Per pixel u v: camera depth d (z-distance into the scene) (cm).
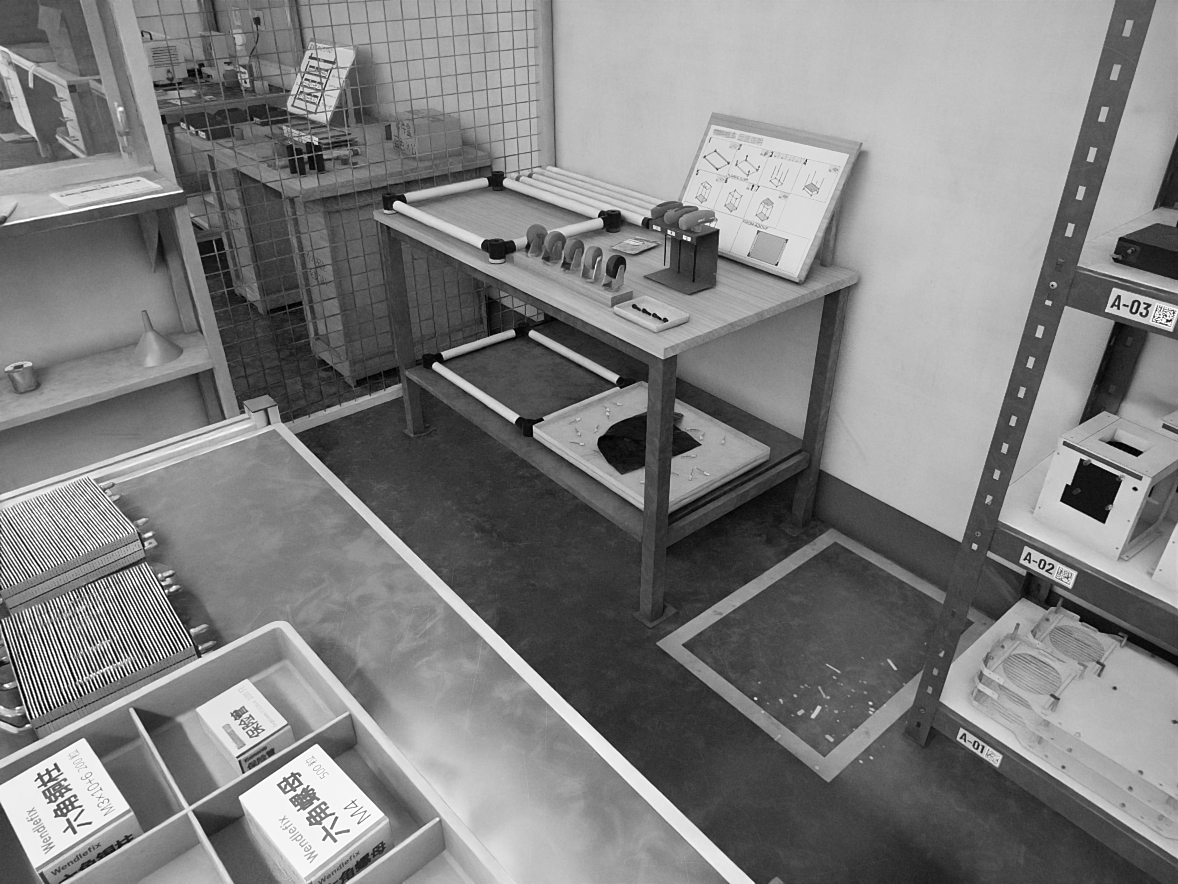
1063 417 167.3
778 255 186.6
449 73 294.7
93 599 69.1
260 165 276.4
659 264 193.8
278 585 73.4
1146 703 153.2
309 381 299.0
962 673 166.1
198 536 79.3
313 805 50.3
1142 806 139.8
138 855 49.1
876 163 180.1
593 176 253.9
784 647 188.7
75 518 75.8
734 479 203.6
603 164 248.5
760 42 192.0
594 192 231.8
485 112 285.9
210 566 75.6
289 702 61.8
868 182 183.2
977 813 152.7
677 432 214.8
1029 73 150.1
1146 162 140.6
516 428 224.2
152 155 190.5
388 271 239.0
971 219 168.1
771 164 190.2
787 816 152.7
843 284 187.0
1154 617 120.3
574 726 60.5
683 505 192.3
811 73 184.6
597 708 174.2
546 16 241.7
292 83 380.6
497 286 197.6
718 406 234.2
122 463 88.6
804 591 204.6
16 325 187.6
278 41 397.7
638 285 182.6
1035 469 149.6
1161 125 137.0
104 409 207.9
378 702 62.3
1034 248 160.3
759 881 142.1
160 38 406.6
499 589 205.5
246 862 51.1
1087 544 131.0
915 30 163.4
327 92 329.5
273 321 344.4
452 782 56.5
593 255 175.2
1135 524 125.2
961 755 163.6
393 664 65.6
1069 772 145.8
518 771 57.2
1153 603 119.9
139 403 213.0
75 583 72.2
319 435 267.4
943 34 159.5
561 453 210.0
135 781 55.9
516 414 224.8
